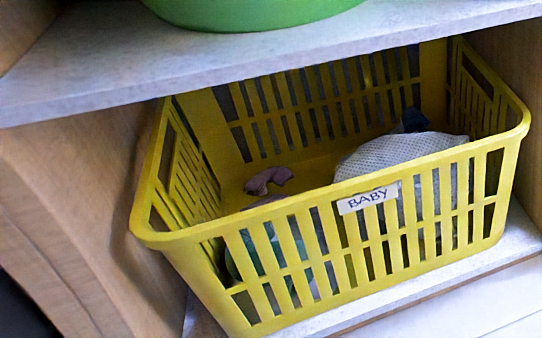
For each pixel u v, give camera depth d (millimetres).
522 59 728
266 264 601
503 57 793
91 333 539
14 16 490
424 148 760
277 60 473
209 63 460
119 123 636
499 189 711
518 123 706
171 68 454
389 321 796
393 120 1095
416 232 687
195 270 563
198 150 824
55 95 420
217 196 841
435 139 777
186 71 449
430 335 774
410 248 702
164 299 652
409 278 742
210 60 465
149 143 650
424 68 1002
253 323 681
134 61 467
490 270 857
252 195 897
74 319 523
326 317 700
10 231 457
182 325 697
